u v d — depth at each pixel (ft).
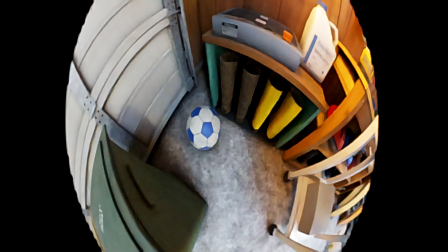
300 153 1.361
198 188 1.743
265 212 1.495
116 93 0.804
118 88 0.822
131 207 0.229
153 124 1.897
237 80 2.650
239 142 2.141
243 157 2.007
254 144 2.117
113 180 0.222
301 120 1.226
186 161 1.959
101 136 0.310
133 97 1.175
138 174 0.577
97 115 0.436
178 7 1.155
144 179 0.617
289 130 1.599
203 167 1.922
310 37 0.608
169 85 2.023
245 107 1.866
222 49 1.655
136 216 0.218
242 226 1.410
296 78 0.828
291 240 0.616
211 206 1.601
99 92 0.423
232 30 0.957
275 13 1.119
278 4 0.956
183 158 1.982
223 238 1.304
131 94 1.128
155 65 1.429
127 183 0.346
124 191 0.254
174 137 2.170
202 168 1.913
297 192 1.089
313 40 0.585
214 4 1.559
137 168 0.634
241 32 0.923
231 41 1.046
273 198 1.603
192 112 1.681
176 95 2.383
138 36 0.799
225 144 2.125
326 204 0.537
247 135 2.205
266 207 1.539
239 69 2.605
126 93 1.014
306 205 0.833
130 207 0.216
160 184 0.848
